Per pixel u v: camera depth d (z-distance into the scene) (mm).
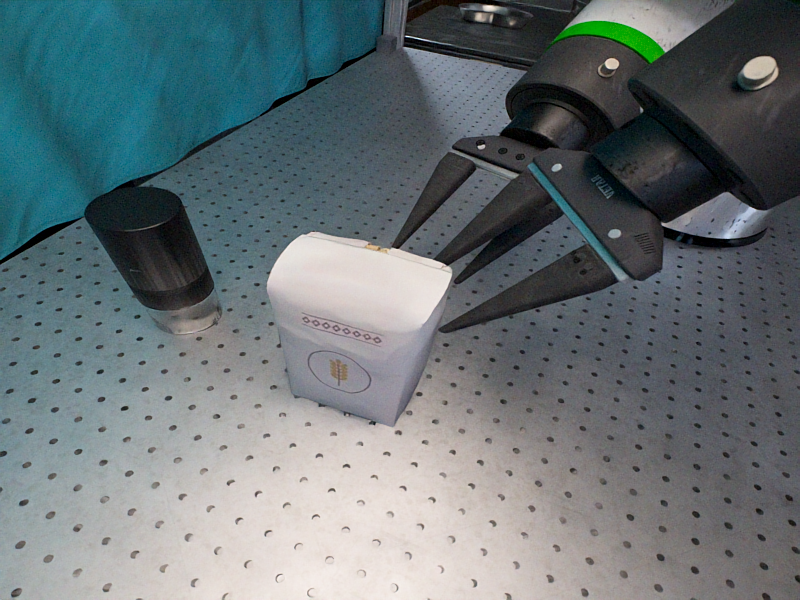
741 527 378
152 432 400
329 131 812
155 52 601
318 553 343
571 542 361
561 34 354
